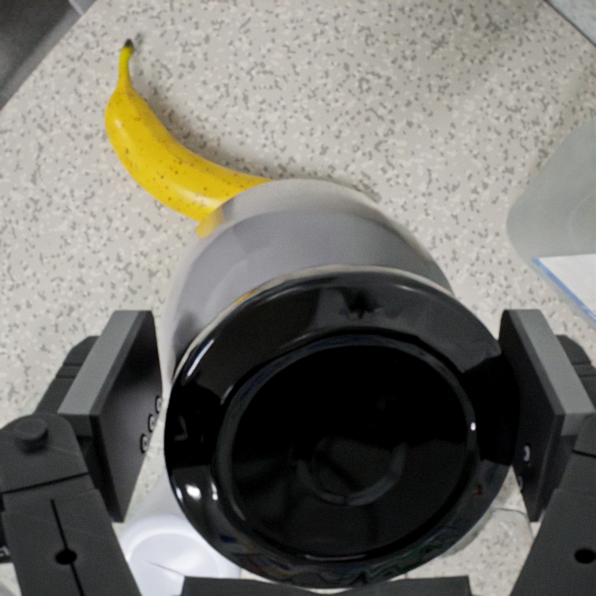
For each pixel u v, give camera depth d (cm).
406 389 11.0
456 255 41.8
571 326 42.0
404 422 11.1
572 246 31.7
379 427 11.1
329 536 11.6
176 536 25.9
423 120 41.5
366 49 41.3
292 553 11.6
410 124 41.5
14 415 41.7
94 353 11.3
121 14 41.0
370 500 11.5
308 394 10.8
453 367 10.9
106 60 41.1
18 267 41.4
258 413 10.8
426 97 41.4
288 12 41.2
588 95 41.6
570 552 6.3
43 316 41.6
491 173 41.6
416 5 41.2
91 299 41.6
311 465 11.2
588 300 36.7
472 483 11.6
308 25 41.2
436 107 41.5
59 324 41.6
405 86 41.4
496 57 41.4
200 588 7.0
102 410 9.9
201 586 7.0
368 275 10.6
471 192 41.7
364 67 41.3
